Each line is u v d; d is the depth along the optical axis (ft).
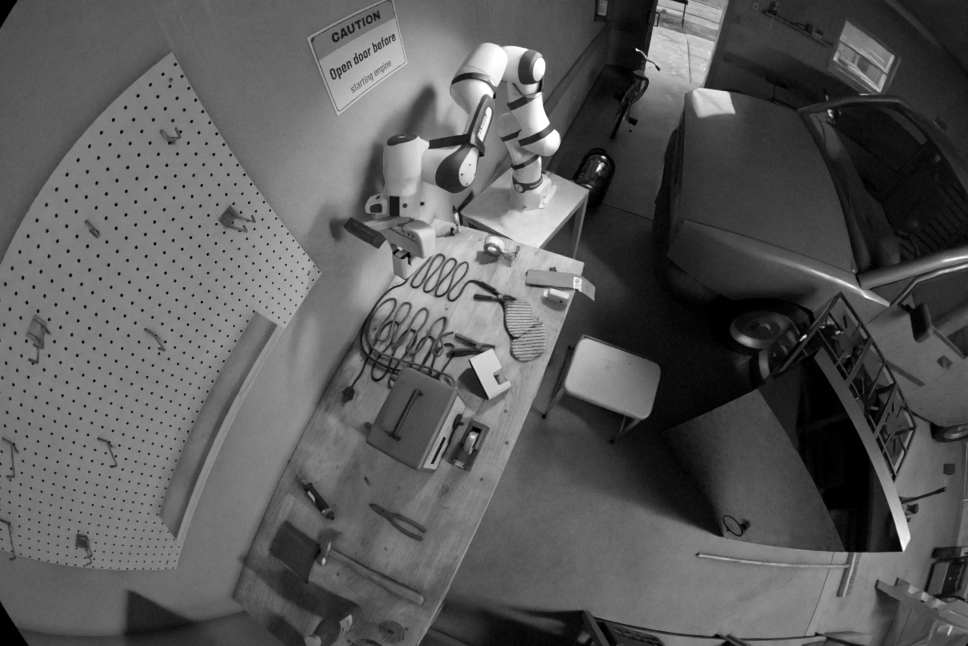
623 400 3.902
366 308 3.511
